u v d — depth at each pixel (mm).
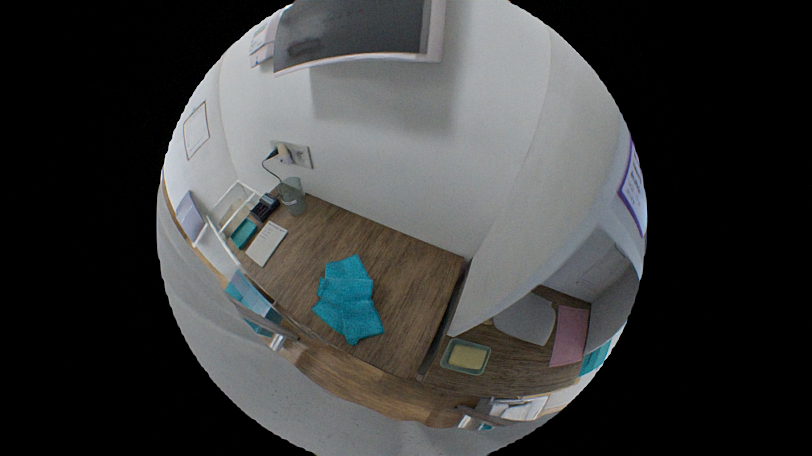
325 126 423
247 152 696
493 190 362
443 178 399
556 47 74
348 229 582
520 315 403
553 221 136
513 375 298
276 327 774
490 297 237
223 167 815
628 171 58
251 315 584
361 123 382
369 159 446
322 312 415
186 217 499
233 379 70
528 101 210
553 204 143
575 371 221
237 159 817
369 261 520
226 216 943
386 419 242
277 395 129
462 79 238
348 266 503
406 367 350
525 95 205
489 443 80
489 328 392
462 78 237
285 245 527
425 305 452
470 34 165
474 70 217
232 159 864
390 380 927
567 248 110
